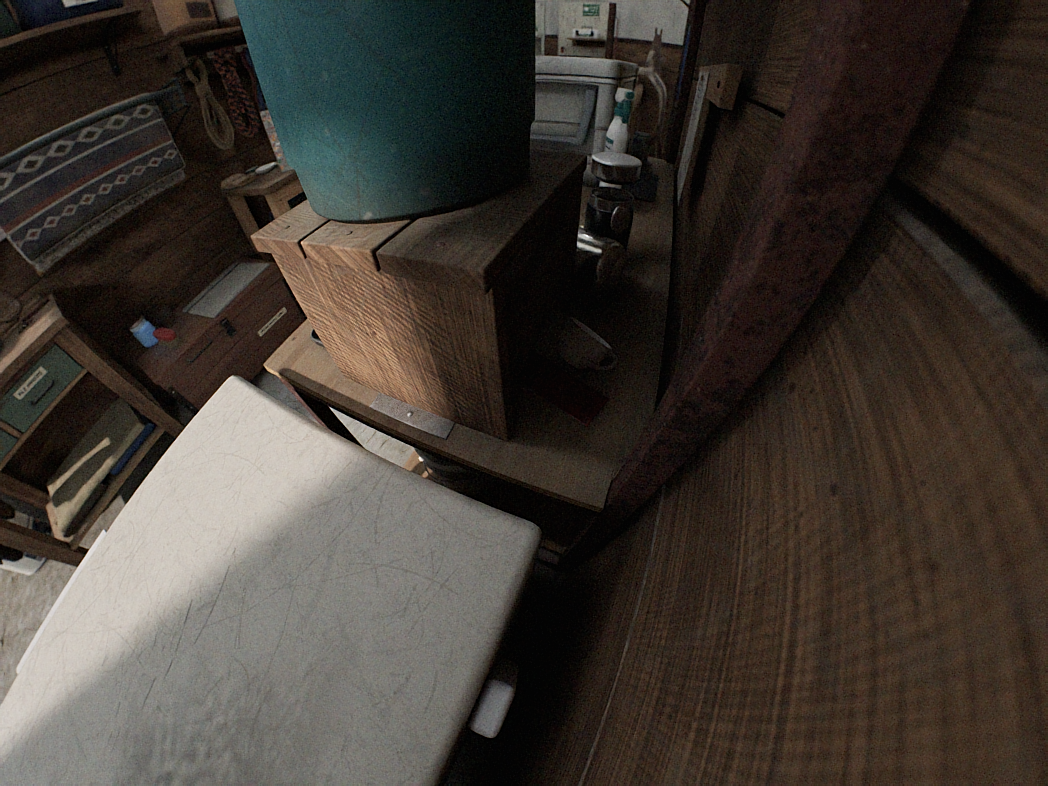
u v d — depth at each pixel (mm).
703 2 653
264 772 119
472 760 567
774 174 89
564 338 417
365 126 169
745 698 71
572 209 387
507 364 288
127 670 138
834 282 104
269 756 129
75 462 759
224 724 136
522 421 396
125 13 439
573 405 404
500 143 223
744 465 149
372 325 300
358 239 223
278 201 1250
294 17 112
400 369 345
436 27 137
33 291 598
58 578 643
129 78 661
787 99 158
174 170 844
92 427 871
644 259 628
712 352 138
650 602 200
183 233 1185
